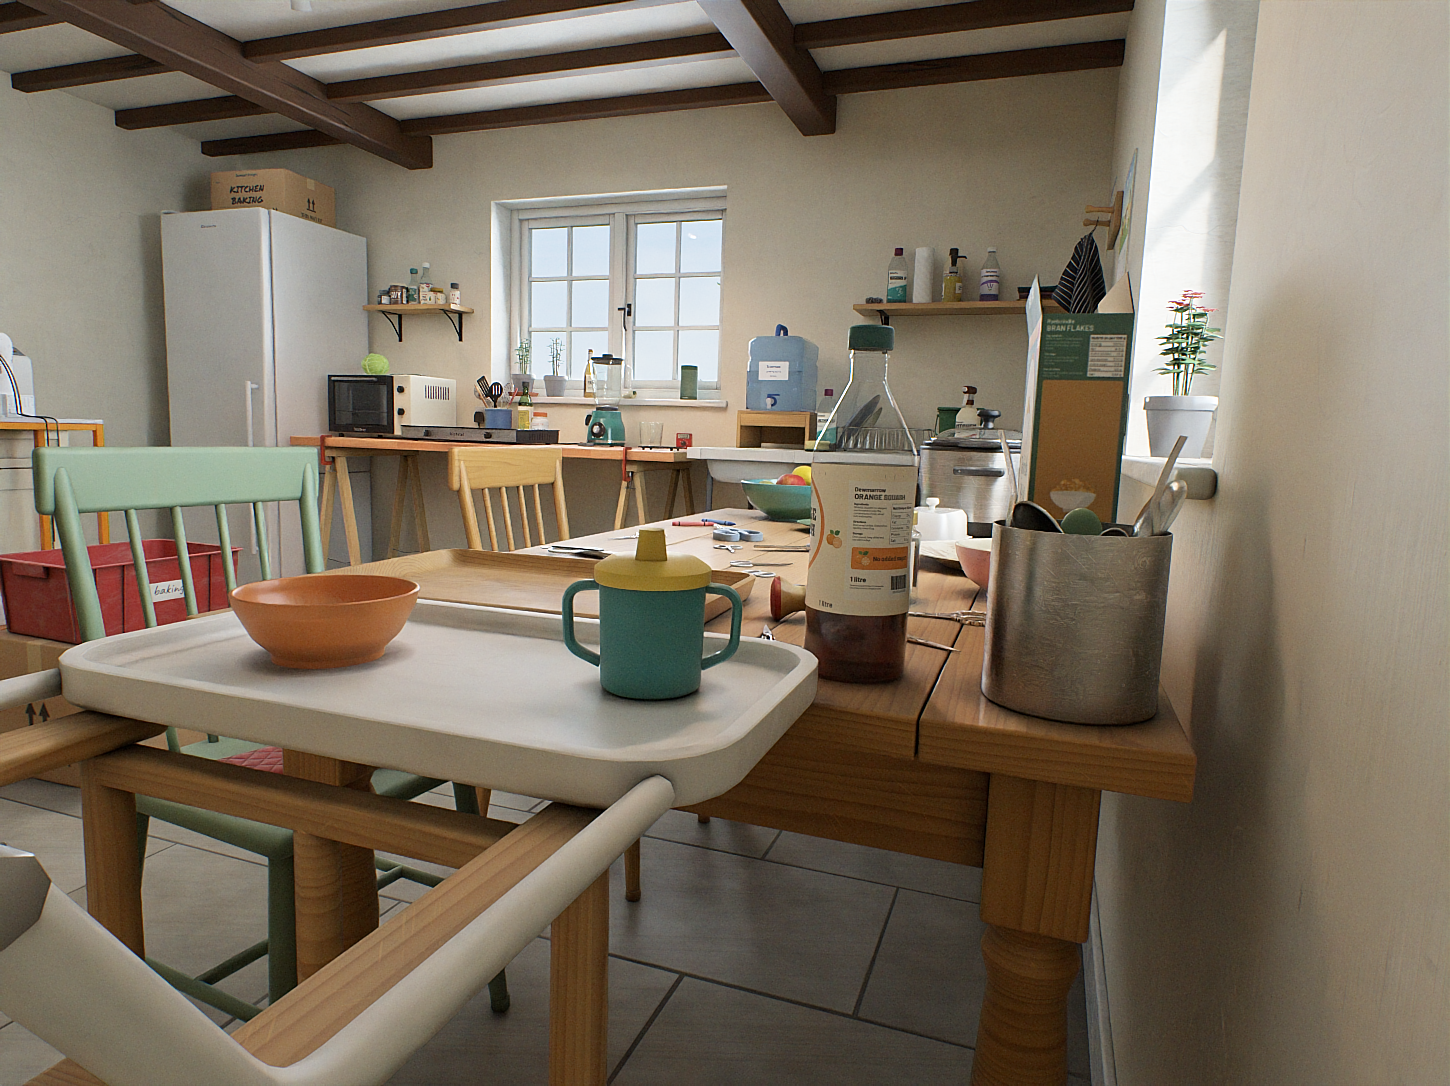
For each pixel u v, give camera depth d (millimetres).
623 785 412
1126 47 2934
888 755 610
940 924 1727
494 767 432
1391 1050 352
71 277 3957
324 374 4247
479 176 4237
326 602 679
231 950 1569
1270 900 532
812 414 3483
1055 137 3363
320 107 3643
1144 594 586
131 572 2269
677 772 417
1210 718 747
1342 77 519
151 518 4397
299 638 581
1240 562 682
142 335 4284
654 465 3582
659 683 550
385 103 3875
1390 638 385
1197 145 1665
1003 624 624
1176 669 941
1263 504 625
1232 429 751
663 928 1681
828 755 719
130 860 549
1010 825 648
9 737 494
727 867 1928
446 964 264
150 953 1551
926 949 1641
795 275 3763
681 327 4170
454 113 3971
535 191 4143
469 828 446
